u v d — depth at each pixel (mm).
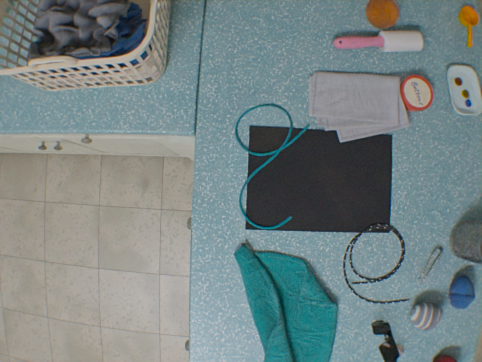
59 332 1694
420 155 827
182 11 838
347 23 838
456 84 828
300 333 808
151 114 829
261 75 833
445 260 818
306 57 835
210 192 823
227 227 821
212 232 820
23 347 1689
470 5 843
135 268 1709
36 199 1719
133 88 831
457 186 825
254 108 825
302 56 835
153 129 828
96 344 1694
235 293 815
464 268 818
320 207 820
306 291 798
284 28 837
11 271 1705
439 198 824
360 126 818
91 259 1710
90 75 711
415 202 823
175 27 837
